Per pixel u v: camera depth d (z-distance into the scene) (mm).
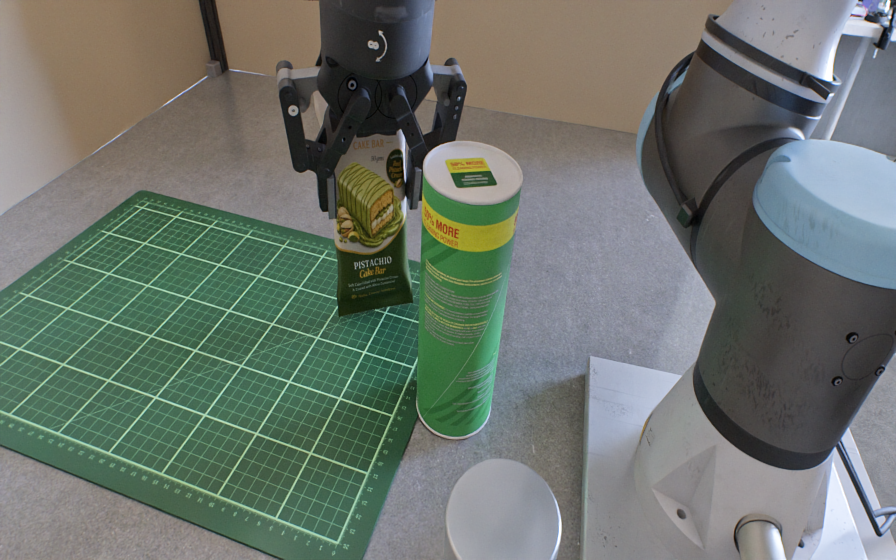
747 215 280
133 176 664
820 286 238
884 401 1806
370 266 476
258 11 866
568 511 382
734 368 288
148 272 533
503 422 434
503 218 318
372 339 486
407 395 444
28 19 593
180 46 832
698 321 536
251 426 412
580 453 418
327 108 383
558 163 755
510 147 781
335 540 354
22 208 602
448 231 318
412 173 422
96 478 374
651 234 642
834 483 390
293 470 388
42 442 391
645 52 778
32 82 607
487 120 843
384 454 403
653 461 354
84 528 351
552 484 397
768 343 266
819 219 230
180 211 611
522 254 597
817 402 265
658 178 372
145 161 692
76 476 376
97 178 656
